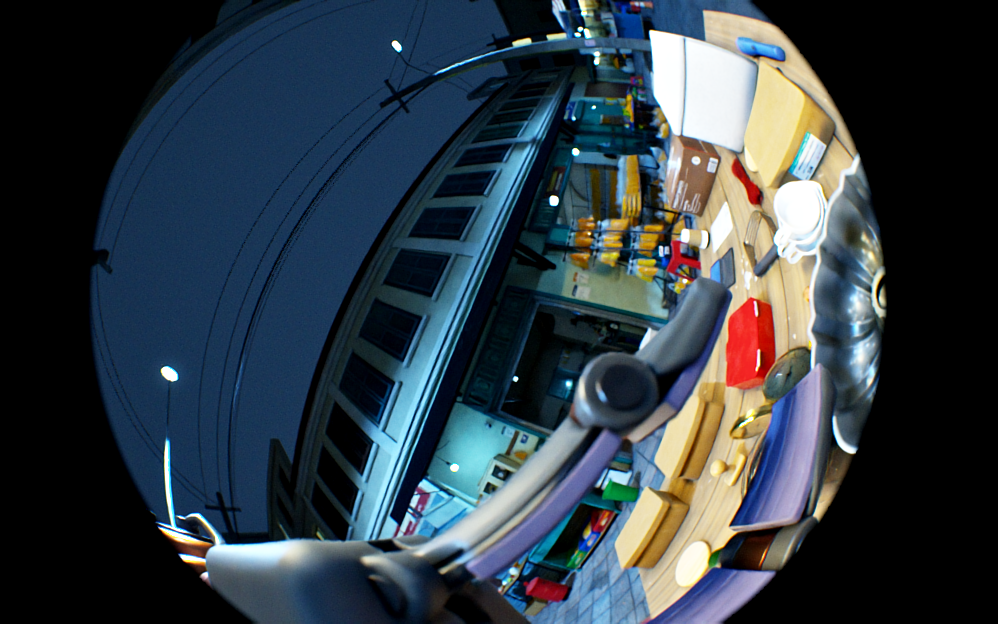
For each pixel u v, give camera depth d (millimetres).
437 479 3095
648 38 1899
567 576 1451
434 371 3863
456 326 4093
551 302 3851
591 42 2222
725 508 120
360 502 3254
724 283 415
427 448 2027
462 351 2338
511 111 7403
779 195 109
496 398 3486
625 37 1951
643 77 3867
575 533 1993
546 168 5077
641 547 211
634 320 3148
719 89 161
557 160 5022
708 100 208
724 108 192
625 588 496
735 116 184
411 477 1928
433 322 4416
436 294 4568
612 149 4446
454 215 5421
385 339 4634
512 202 4965
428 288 4744
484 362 3711
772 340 179
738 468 146
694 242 569
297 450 4087
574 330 7652
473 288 4328
